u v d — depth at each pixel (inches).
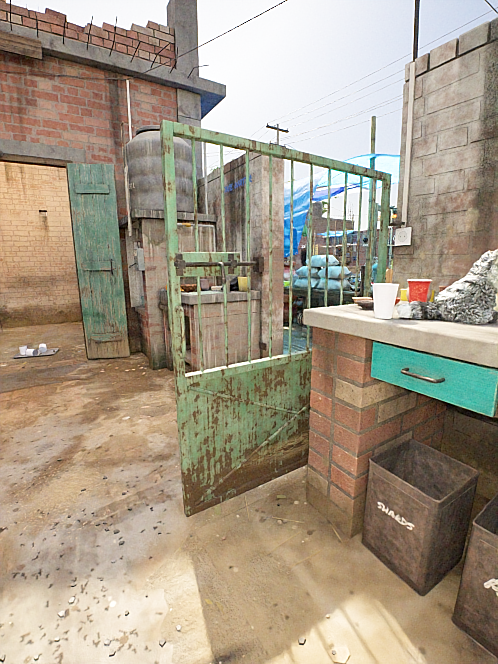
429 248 56.78
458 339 29.02
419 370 33.17
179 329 41.80
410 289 44.69
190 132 38.17
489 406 27.78
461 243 52.12
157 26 131.24
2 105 108.55
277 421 54.79
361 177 55.80
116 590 38.44
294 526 48.54
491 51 44.43
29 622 34.24
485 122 46.63
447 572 39.67
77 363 133.14
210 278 129.80
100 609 36.06
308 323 46.41
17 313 215.66
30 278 216.35
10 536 46.10
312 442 50.76
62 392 101.88
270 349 51.19
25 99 111.81
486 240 48.85
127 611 35.75
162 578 40.13
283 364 53.30
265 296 105.31
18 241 209.06
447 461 42.53
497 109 45.11
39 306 222.20
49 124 117.15
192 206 123.90
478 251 50.16
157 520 49.88
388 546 40.64
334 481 47.36
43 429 78.27
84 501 53.85
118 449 69.79
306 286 167.41
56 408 90.18
